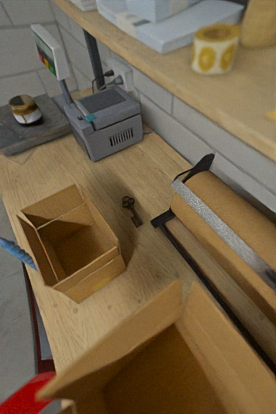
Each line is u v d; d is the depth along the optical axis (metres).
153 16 0.399
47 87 1.700
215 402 0.463
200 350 0.501
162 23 0.402
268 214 0.696
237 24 0.417
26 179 0.850
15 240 0.834
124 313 0.562
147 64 0.354
